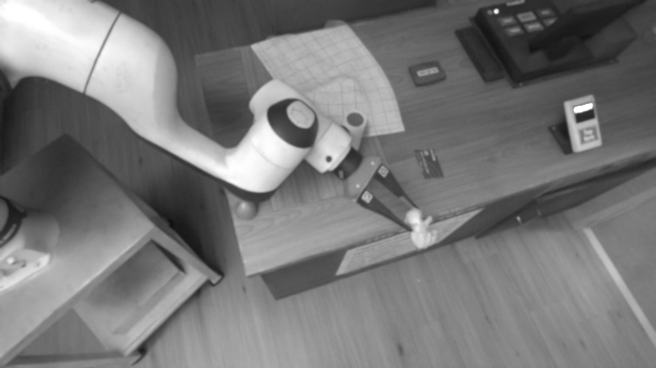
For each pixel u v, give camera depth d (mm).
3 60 394
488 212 1204
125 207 901
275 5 2061
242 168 577
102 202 903
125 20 429
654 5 1225
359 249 1061
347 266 1283
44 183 915
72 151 955
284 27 2222
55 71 408
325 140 630
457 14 1153
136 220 890
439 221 1065
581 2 1064
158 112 474
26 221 784
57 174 926
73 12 392
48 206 891
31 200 895
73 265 838
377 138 944
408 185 899
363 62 1049
